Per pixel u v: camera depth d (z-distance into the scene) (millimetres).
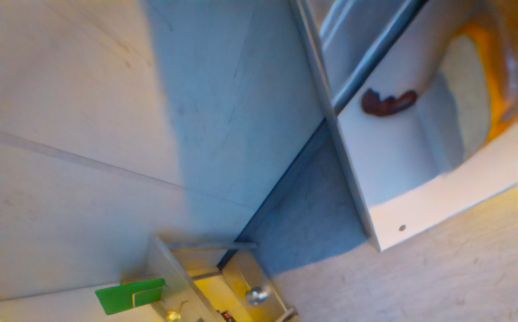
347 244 1030
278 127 618
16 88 285
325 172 884
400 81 198
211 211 849
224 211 906
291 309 1505
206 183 675
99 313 877
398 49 187
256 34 376
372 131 231
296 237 1171
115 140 412
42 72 285
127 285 676
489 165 200
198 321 916
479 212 701
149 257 777
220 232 1087
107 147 416
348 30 159
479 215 706
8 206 418
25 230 486
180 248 783
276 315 1510
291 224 1136
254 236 1346
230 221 1030
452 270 851
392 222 276
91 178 457
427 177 230
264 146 662
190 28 323
